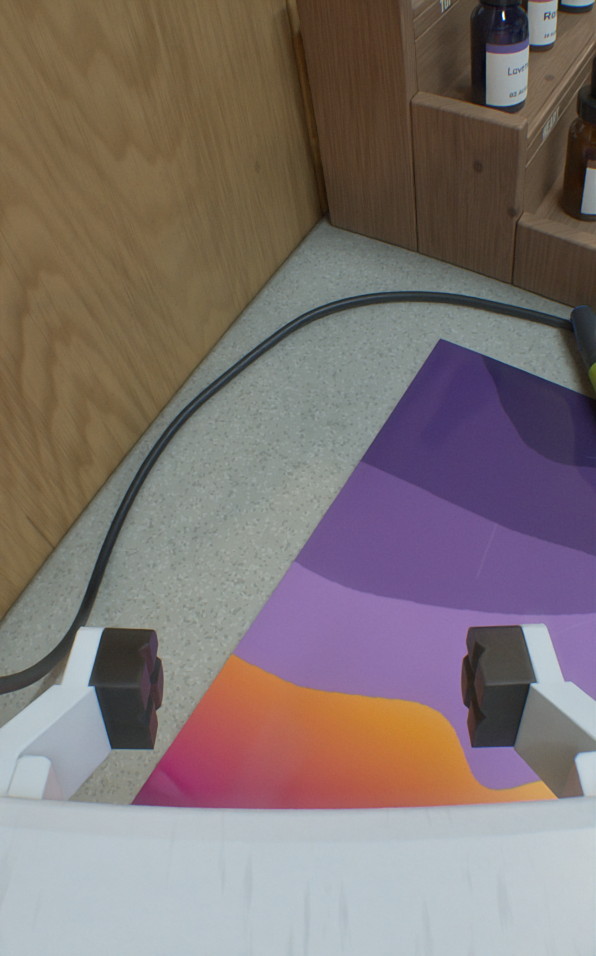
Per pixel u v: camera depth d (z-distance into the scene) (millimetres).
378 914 91
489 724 141
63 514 410
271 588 381
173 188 376
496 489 389
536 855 96
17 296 320
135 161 344
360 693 348
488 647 142
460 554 375
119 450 431
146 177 356
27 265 317
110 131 322
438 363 433
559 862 95
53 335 349
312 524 395
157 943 87
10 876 94
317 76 402
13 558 387
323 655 360
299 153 457
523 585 362
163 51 325
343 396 432
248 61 378
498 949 85
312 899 93
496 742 144
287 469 414
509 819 102
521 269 440
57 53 277
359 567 379
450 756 328
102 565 393
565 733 128
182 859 98
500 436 404
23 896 92
